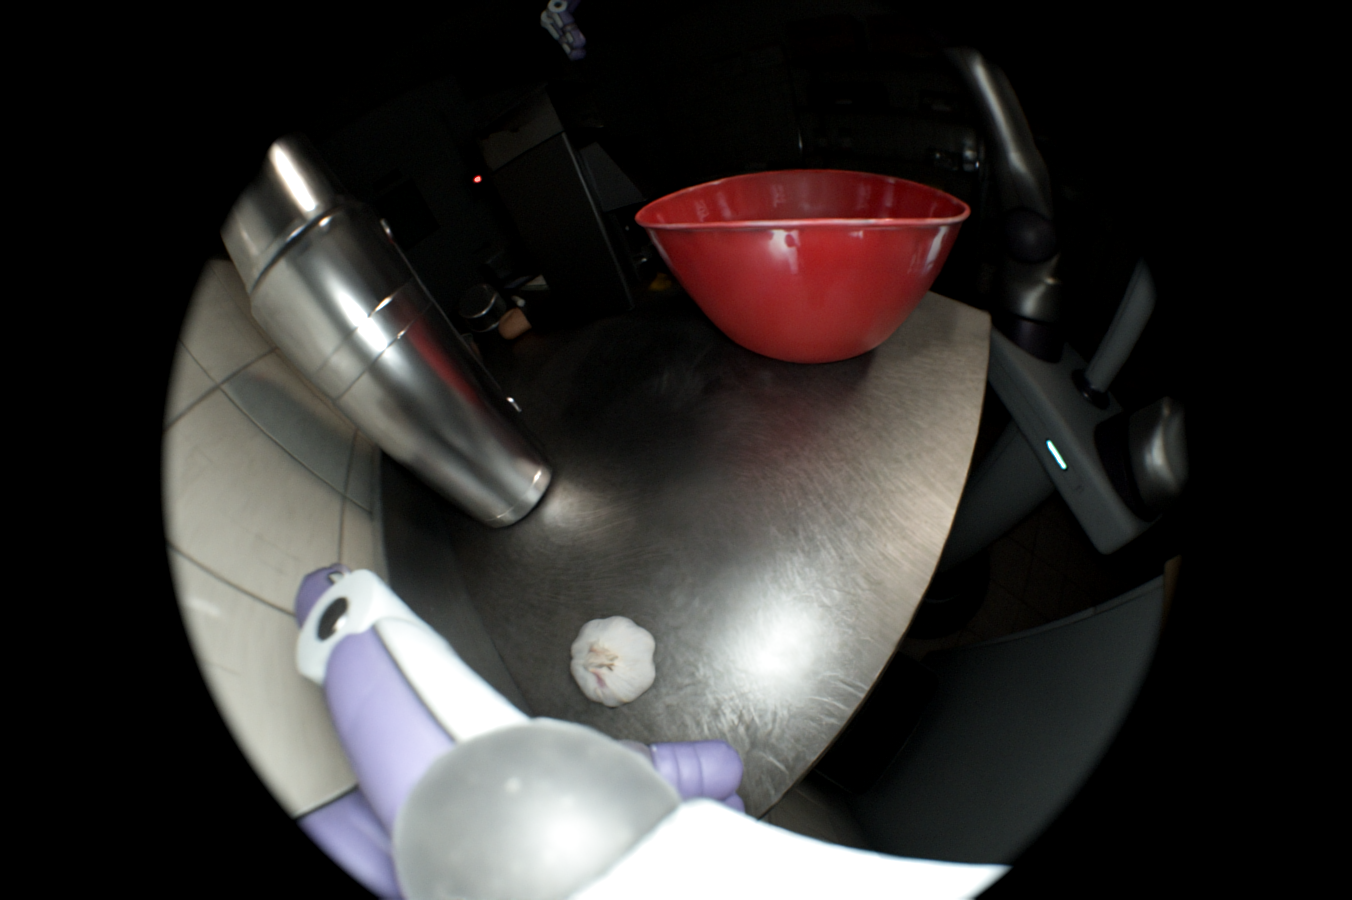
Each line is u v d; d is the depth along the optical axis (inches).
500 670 6.83
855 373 9.90
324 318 3.38
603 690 5.25
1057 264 7.51
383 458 9.64
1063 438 8.70
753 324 8.34
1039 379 10.38
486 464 8.06
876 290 5.87
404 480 10.33
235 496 2.51
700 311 14.75
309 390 7.71
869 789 14.03
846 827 11.23
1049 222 6.44
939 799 8.27
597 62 51.93
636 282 16.22
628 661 5.50
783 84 49.05
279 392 5.50
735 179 10.66
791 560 7.16
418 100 30.09
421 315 5.46
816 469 8.32
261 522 3.11
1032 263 9.02
